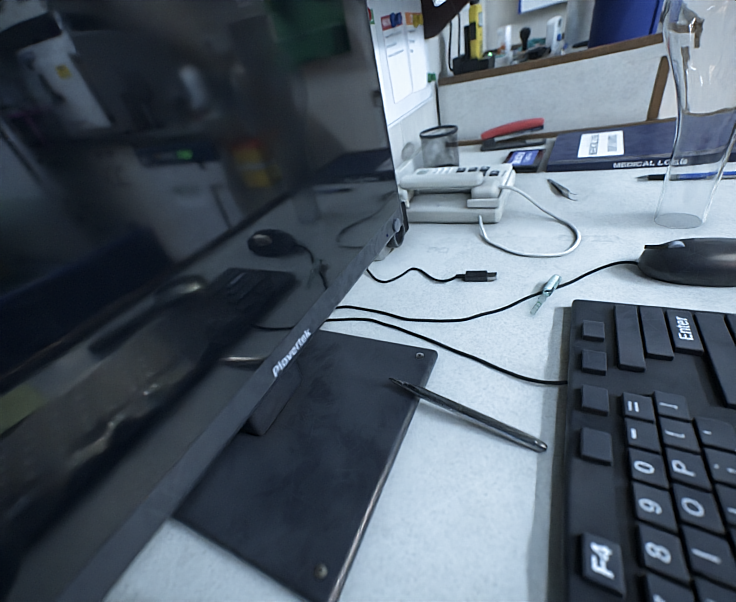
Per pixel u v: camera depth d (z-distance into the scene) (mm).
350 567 232
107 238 158
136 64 163
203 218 198
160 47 171
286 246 260
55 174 141
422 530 246
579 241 485
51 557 153
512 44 1385
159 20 170
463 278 477
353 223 339
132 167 164
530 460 269
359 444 296
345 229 327
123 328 167
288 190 256
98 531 167
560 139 810
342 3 294
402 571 231
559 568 217
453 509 253
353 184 333
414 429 310
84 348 154
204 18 189
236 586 244
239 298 226
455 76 920
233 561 256
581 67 807
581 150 726
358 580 232
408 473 280
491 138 881
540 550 225
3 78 128
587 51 789
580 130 846
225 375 221
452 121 985
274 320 255
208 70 193
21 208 134
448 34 1018
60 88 141
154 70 169
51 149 139
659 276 392
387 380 345
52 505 151
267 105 232
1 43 128
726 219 466
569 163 685
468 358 363
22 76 132
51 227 141
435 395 311
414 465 284
